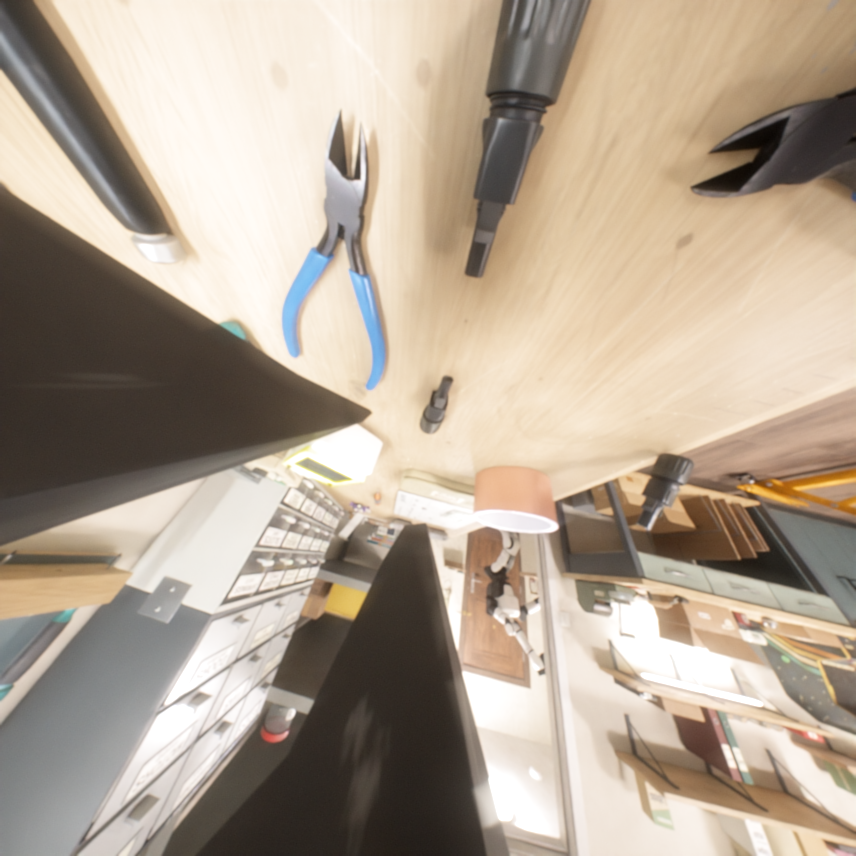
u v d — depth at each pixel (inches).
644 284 3.16
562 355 4.42
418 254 3.54
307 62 2.24
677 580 41.63
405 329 4.78
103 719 8.46
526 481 8.28
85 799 7.35
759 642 48.24
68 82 2.49
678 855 34.98
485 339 4.54
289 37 2.14
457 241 3.28
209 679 11.70
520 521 10.04
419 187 2.88
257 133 2.76
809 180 1.98
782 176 2.00
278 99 2.49
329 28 2.05
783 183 2.03
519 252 3.22
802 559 46.59
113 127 2.99
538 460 8.03
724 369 3.86
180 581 11.44
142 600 10.81
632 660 50.53
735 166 2.17
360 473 8.62
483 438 7.65
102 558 9.86
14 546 7.70
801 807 36.81
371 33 2.03
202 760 12.37
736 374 3.88
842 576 47.85
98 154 2.88
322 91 2.38
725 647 37.92
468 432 7.55
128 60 2.46
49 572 7.63
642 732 43.53
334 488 20.48
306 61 2.24
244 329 5.87
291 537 17.32
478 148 2.49
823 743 44.47
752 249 2.61
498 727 93.60
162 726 9.20
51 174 3.67
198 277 4.81
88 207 4.02
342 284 4.24
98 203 3.92
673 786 35.11
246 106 2.59
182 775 11.01
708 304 3.16
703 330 3.45
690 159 2.20
